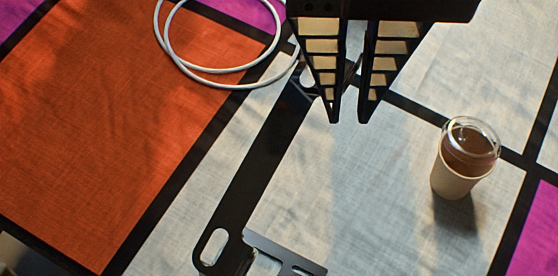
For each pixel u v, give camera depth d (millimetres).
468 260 627
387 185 661
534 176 679
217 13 758
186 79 708
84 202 629
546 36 780
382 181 663
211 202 639
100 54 718
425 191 661
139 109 686
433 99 718
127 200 634
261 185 361
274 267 611
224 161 662
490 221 649
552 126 713
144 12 752
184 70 707
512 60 755
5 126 665
